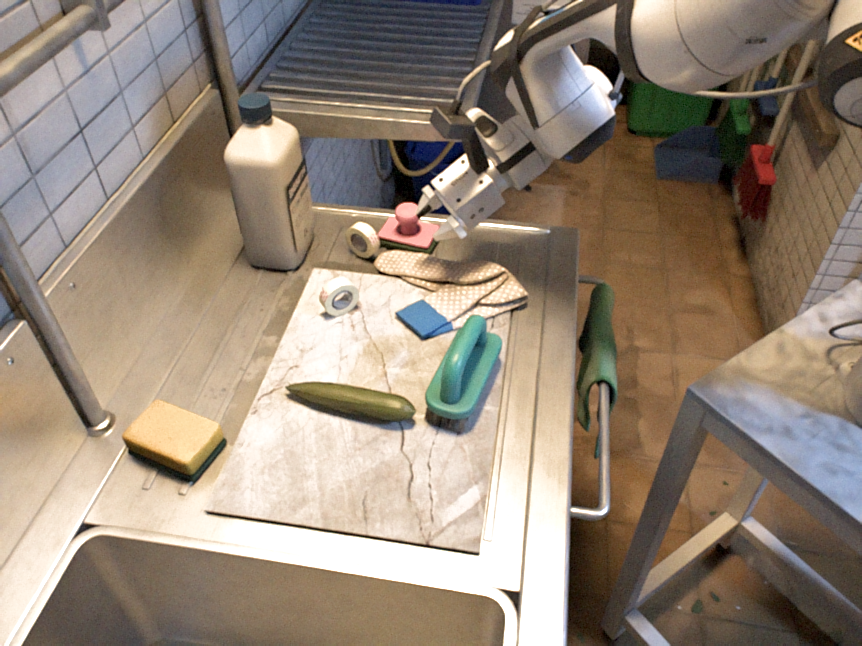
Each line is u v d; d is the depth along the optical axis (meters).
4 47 0.728
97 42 0.872
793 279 2.042
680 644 1.551
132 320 0.974
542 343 1.017
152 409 0.884
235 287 1.113
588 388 1.034
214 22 1.088
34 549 0.794
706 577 1.658
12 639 0.726
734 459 1.891
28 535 0.807
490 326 1.037
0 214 0.697
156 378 0.973
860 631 1.444
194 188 1.106
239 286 1.114
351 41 1.412
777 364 1.046
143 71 0.974
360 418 0.917
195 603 0.887
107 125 0.908
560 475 0.858
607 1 0.729
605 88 0.952
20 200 0.772
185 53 1.079
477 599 0.762
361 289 1.097
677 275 2.428
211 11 1.077
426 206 1.037
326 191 1.875
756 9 0.602
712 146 2.953
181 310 1.070
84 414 0.892
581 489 1.826
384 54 1.374
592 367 1.042
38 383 0.800
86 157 0.873
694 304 2.323
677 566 1.530
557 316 1.056
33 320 0.781
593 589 1.637
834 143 1.861
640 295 2.356
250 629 0.910
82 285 0.857
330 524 0.809
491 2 1.567
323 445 0.887
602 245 2.549
